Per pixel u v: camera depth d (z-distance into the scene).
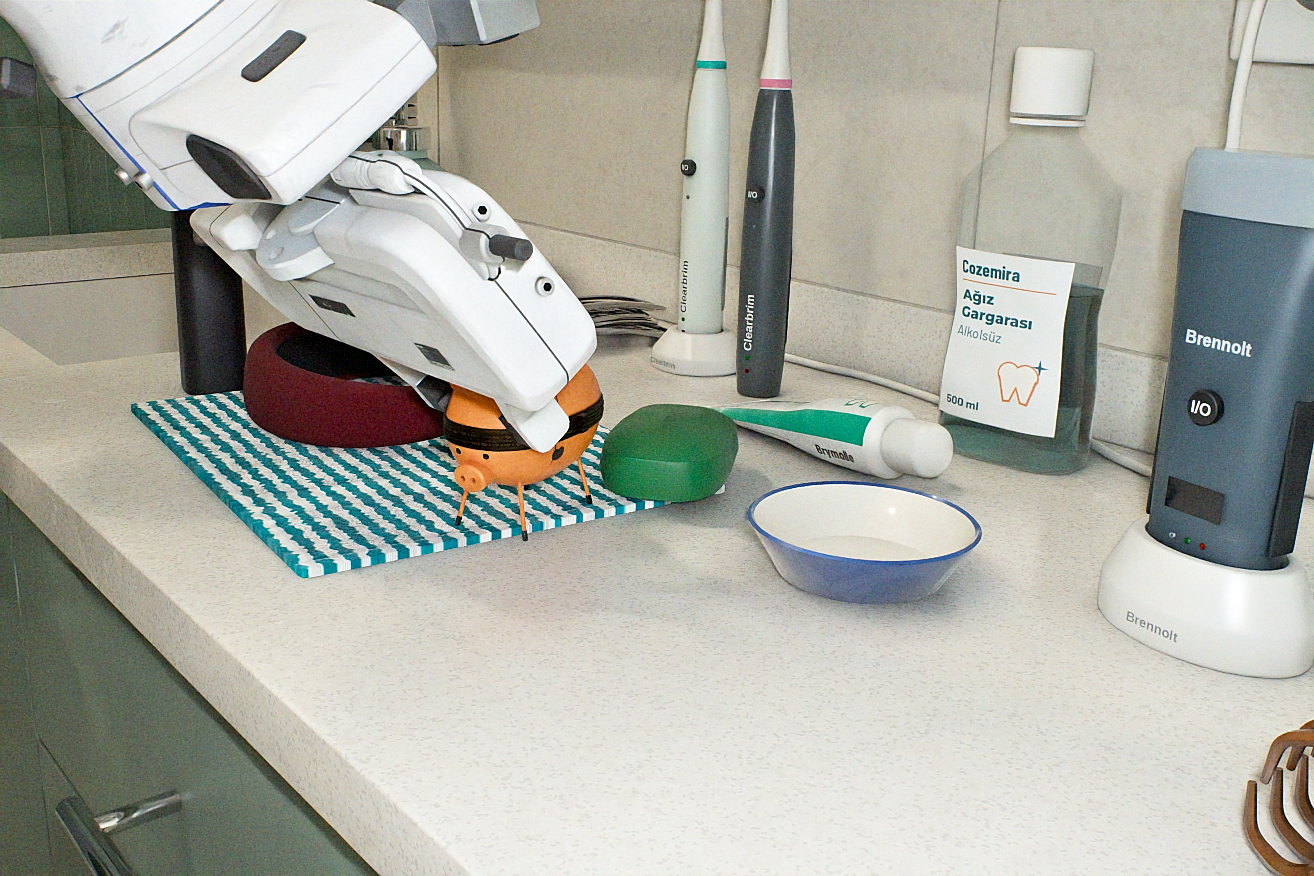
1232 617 0.424
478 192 0.389
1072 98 0.594
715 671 0.419
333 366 0.729
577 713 0.389
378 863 0.356
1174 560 0.439
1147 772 0.367
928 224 0.771
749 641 0.441
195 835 0.524
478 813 0.337
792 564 0.473
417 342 0.439
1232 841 0.335
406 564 0.495
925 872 0.318
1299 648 0.423
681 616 0.458
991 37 0.717
